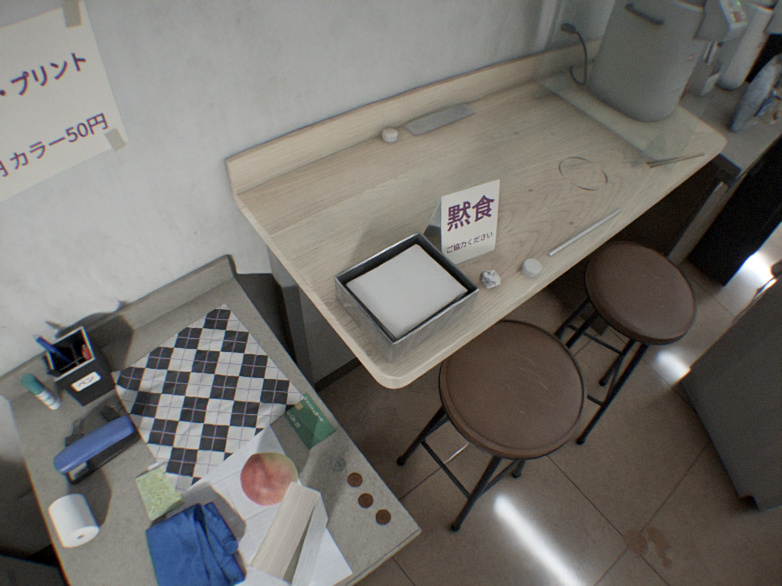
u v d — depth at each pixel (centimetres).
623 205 84.2
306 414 76.8
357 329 64.0
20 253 58.6
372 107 84.3
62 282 67.1
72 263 66.3
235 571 60.3
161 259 78.6
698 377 160.8
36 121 48.8
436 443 151.5
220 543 62.2
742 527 136.1
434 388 163.3
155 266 78.7
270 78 68.4
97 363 69.5
